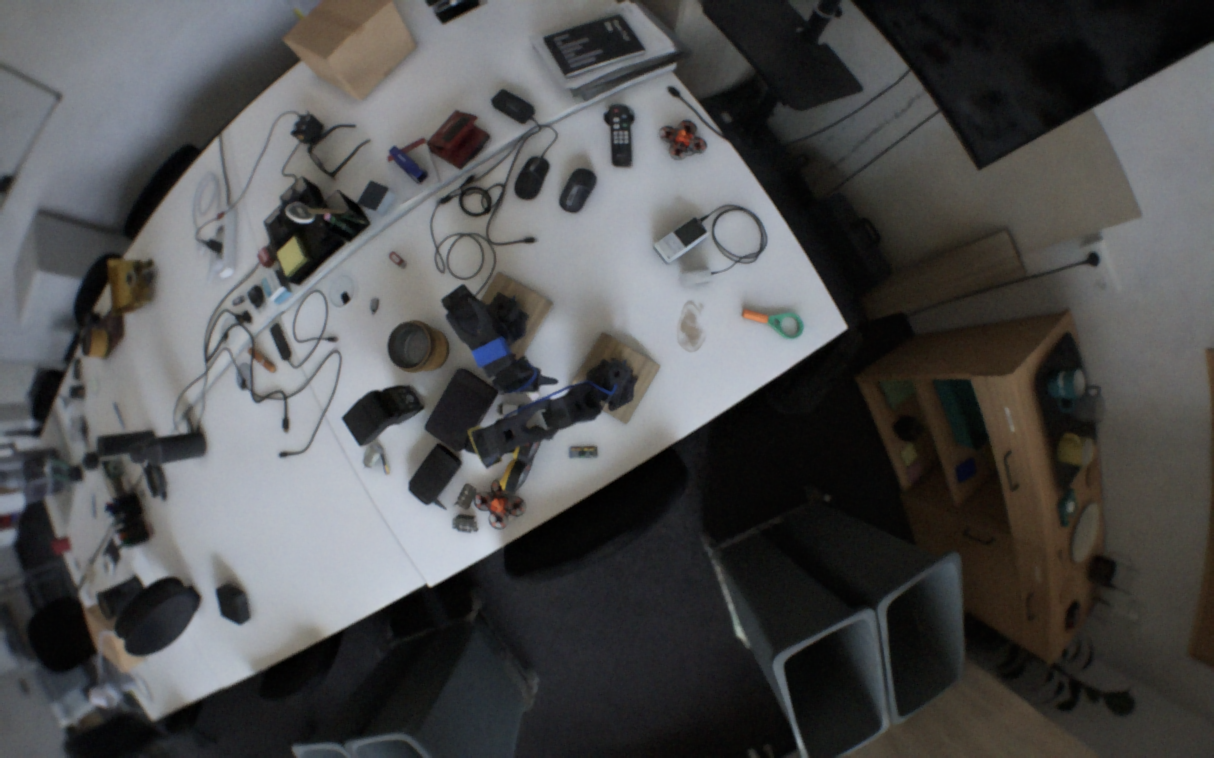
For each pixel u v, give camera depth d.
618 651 1.692
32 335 1.047
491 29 0.853
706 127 0.901
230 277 0.859
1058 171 0.616
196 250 0.848
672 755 1.725
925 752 0.969
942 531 1.397
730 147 0.905
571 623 1.681
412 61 0.849
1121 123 0.367
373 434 0.766
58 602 0.847
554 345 0.908
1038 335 0.839
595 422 0.917
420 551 0.913
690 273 0.889
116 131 0.857
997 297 1.085
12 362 0.953
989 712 0.920
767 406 1.676
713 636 1.704
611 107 0.900
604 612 1.683
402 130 0.858
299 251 0.811
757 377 0.925
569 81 0.825
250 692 1.641
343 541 0.912
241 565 0.902
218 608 0.902
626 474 0.998
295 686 0.851
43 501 1.500
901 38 0.575
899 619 1.156
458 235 0.892
